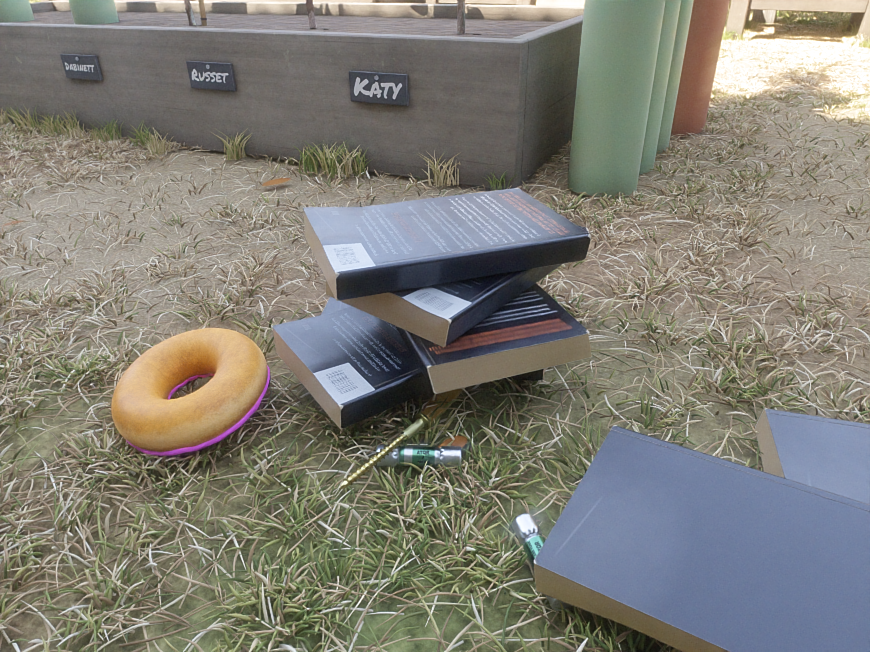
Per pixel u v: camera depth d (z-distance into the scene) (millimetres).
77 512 371
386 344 433
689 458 333
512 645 296
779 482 314
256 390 408
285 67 896
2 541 353
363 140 897
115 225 746
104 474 398
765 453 382
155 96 1035
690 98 1034
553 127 933
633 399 437
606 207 793
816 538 284
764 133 1066
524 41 744
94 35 1031
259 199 812
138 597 310
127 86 1052
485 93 785
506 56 751
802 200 804
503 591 321
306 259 674
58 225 774
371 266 382
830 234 708
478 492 380
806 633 246
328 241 409
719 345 499
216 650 296
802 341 501
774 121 1126
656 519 301
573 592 282
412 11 1306
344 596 311
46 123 1125
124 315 576
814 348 499
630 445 345
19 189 901
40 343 519
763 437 390
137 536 346
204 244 695
